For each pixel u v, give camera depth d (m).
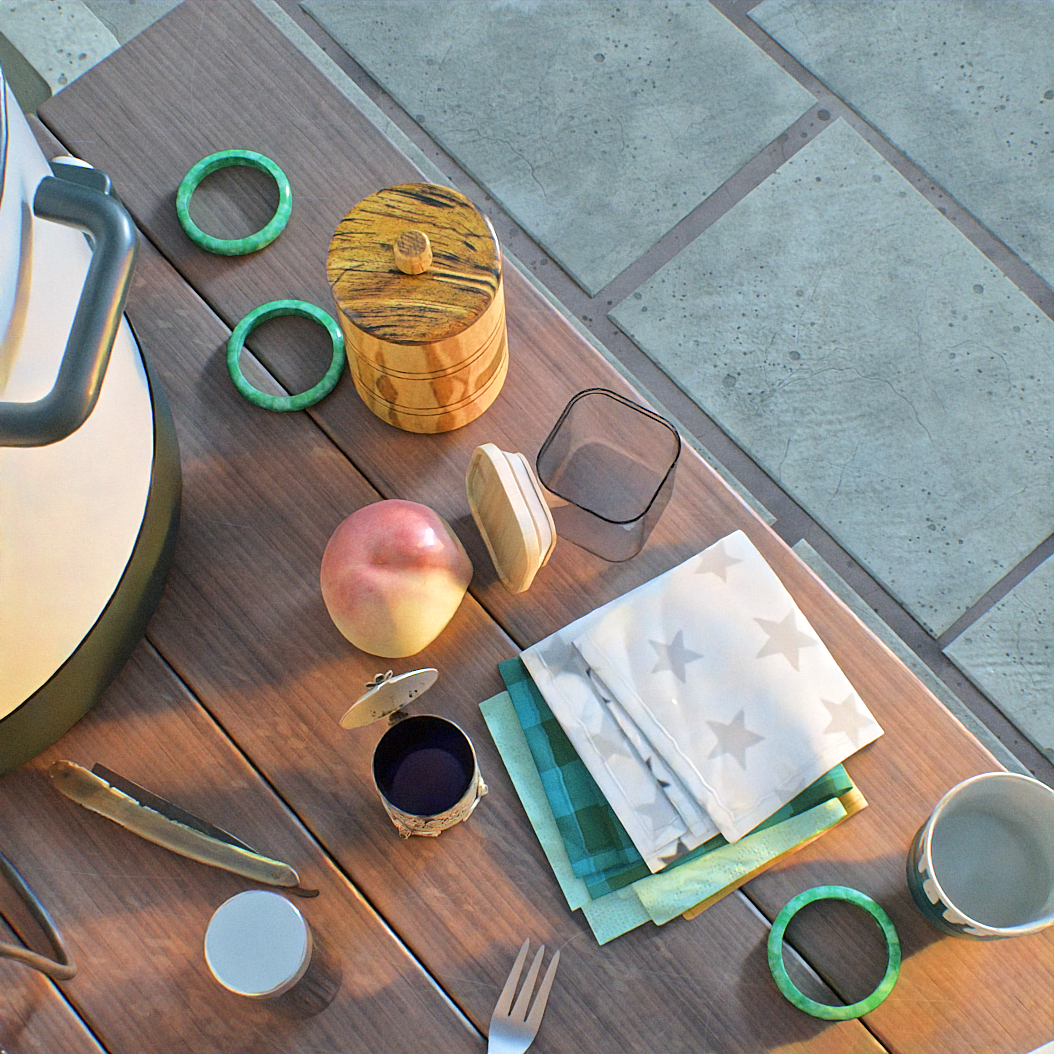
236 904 0.874
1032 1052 0.994
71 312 0.838
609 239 2.107
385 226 0.998
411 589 1.010
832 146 2.140
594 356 1.127
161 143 1.177
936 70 2.173
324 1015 1.006
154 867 1.033
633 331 2.072
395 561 1.012
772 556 1.085
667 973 1.011
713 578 1.065
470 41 2.193
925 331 2.066
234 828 1.039
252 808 1.043
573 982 1.010
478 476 1.066
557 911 1.022
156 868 1.033
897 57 2.179
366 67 2.184
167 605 1.081
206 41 1.200
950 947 1.013
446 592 1.023
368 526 1.018
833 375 2.051
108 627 0.996
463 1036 1.002
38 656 0.941
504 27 2.199
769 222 2.111
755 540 1.088
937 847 1.016
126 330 0.992
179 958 1.017
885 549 1.988
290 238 1.155
